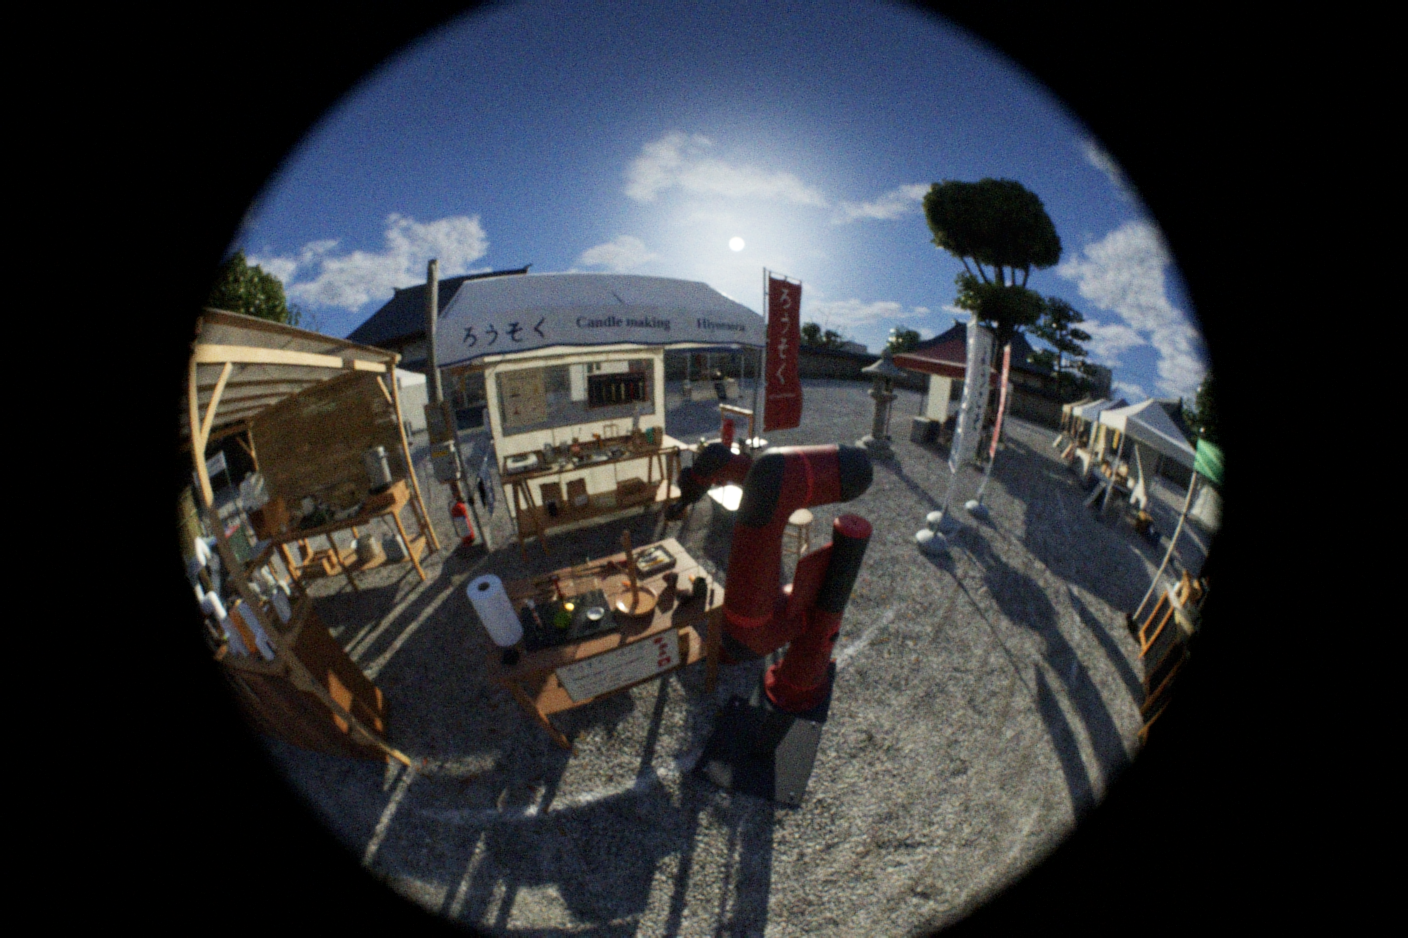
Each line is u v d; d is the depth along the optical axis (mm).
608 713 1224
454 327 973
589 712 1211
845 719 1123
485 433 7023
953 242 12208
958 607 1694
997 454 5611
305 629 399
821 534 2874
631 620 982
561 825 580
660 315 1478
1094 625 810
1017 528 2534
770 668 830
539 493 2886
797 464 439
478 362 2084
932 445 6165
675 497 3020
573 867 375
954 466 2250
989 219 8027
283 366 530
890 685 1270
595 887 298
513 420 2511
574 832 562
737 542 500
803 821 636
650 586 1157
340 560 1345
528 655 780
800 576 538
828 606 594
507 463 2264
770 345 1962
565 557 2504
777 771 903
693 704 1319
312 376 962
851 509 3326
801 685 677
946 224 11124
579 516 2601
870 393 5020
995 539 2417
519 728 1019
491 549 2499
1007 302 10197
